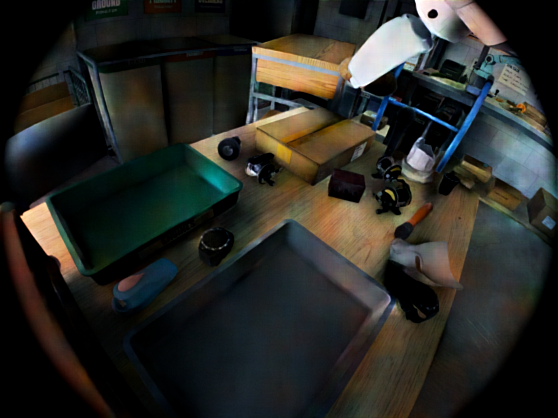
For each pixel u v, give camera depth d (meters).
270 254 0.439
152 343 0.301
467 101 1.765
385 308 0.337
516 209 1.970
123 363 0.283
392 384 0.308
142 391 0.264
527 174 2.133
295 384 0.296
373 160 0.752
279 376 0.301
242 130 0.776
